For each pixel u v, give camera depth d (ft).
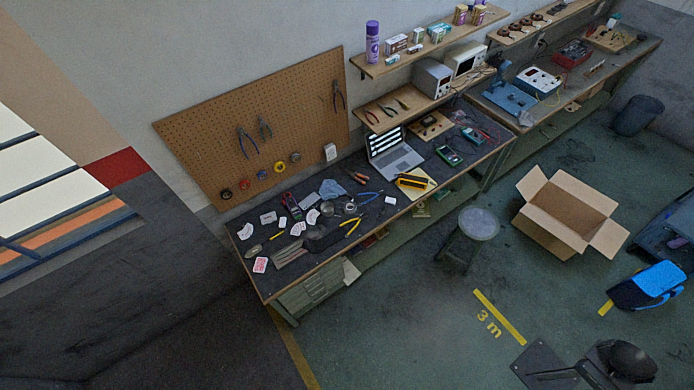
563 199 8.661
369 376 7.118
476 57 6.612
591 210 8.183
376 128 5.961
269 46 4.362
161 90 3.921
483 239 6.869
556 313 7.718
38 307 5.077
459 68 6.510
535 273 8.333
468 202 9.751
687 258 7.877
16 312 4.892
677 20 9.233
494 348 7.331
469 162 7.000
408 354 7.345
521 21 7.398
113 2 3.088
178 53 3.747
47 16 2.882
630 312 7.647
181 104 4.192
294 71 4.808
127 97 3.747
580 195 8.319
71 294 5.299
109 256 5.226
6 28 2.780
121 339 7.028
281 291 5.491
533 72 8.377
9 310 4.792
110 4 3.085
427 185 6.437
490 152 7.163
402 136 7.247
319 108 5.656
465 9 5.582
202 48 3.867
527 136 10.404
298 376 7.184
